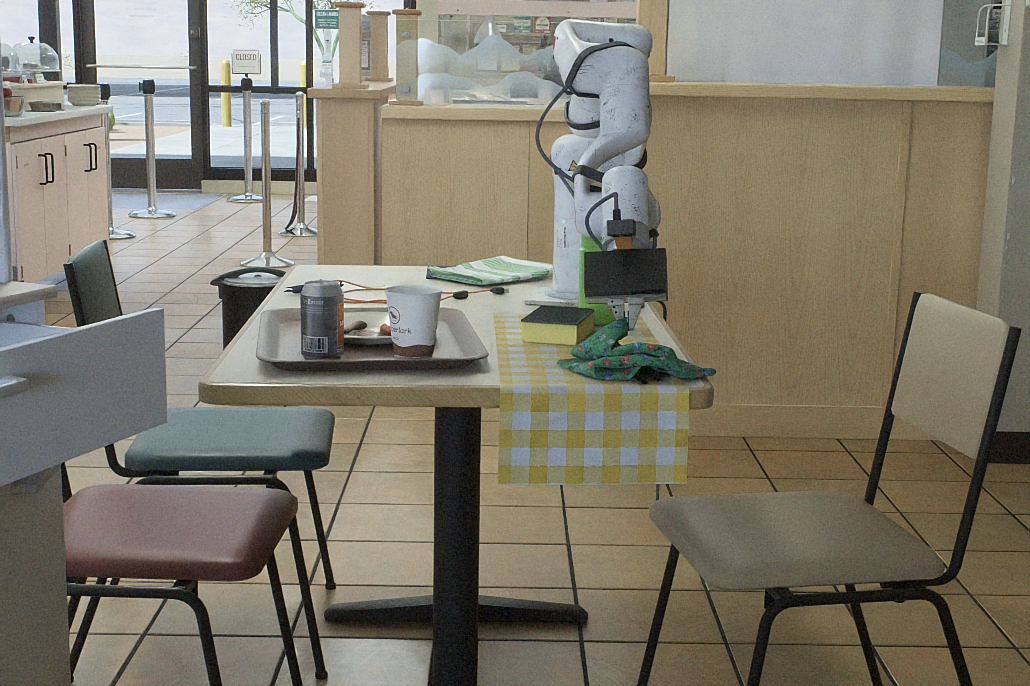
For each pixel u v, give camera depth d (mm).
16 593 1745
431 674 2932
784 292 4693
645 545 3721
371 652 3028
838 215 4643
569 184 2791
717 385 4754
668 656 3037
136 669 2924
